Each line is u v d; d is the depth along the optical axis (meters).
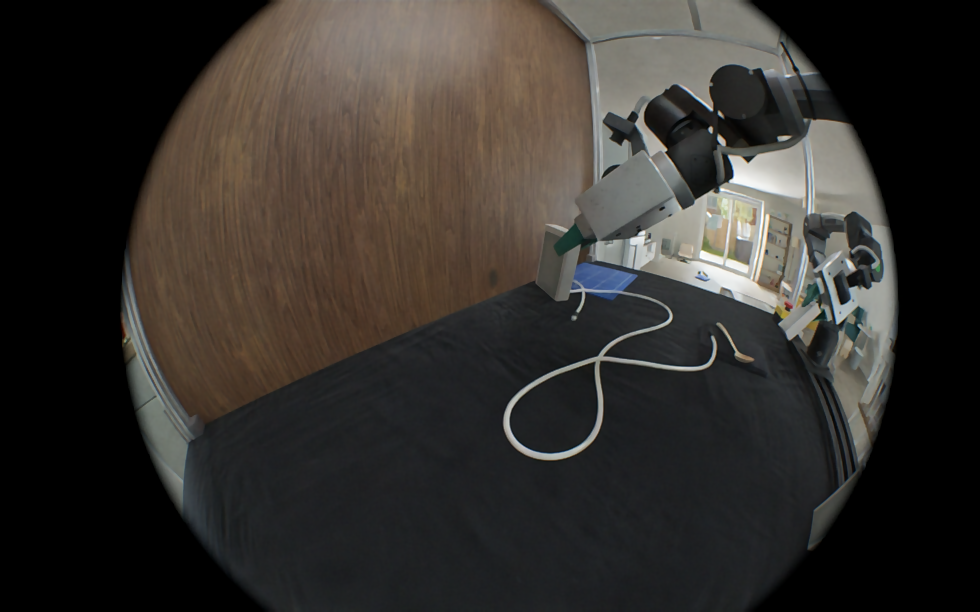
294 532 0.062
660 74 0.884
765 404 0.166
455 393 0.266
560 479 0.163
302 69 0.089
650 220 0.188
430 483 0.156
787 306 0.315
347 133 0.206
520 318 0.445
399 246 0.342
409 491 0.145
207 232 0.087
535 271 0.646
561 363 0.318
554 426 0.220
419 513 0.127
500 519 0.130
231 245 0.129
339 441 0.177
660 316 0.440
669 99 0.118
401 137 0.271
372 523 0.107
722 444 0.148
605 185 0.167
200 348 0.096
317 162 0.194
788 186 1.396
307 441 0.162
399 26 0.140
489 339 0.379
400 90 0.226
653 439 0.185
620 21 0.444
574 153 0.623
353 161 0.234
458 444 0.199
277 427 0.161
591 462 0.175
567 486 0.155
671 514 0.105
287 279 0.215
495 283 0.540
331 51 0.101
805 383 0.149
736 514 0.069
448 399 0.256
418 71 0.225
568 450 0.191
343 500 0.118
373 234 0.302
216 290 0.119
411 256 0.364
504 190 0.470
